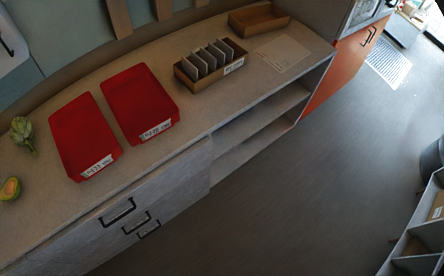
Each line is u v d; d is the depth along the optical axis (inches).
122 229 30.53
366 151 65.97
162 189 29.42
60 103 27.71
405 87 82.25
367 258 50.36
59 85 28.06
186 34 34.36
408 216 55.40
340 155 65.03
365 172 62.57
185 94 28.70
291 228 55.04
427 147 64.12
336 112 72.47
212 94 28.83
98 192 22.52
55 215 20.90
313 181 61.05
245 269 50.24
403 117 73.76
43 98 27.41
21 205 20.86
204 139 27.23
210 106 27.97
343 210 57.17
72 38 23.65
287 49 33.63
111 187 22.87
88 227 23.62
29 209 20.79
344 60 48.40
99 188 22.73
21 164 23.26
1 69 16.72
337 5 31.38
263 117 41.82
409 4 81.98
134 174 23.66
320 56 33.47
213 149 38.52
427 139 69.59
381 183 60.88
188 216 55.89
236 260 51.24
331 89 62.12
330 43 37.57
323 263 50.58
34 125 25.98
